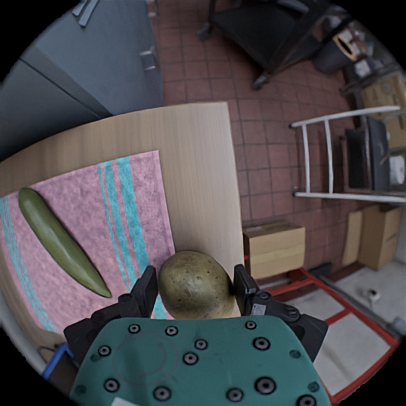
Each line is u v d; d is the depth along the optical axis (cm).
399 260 84.6
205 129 17.1
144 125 16.4
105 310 8.4
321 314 74.3
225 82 86.5
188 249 18.5
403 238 82.6
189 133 17.0
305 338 6.5
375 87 61.5
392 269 81.3
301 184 98.4
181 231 18.2
